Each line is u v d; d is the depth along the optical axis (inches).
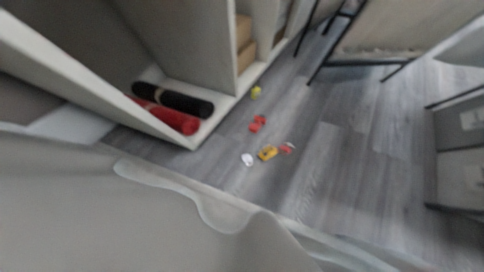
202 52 12.78
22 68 5.75
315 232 12.59
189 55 13.77
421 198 14.23
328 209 13.55
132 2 10.58
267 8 14.94
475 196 12.13
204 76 16.16
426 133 18.03
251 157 15.48
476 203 11.86
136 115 7.02
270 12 15.18
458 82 22.98
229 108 17.80
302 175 15.07
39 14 8.93
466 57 14.85
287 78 22.48
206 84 17.61
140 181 14.39
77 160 11.19
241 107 19.39
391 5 11.69
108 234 4.87
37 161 9.00
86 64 11.99
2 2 7.80
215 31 10.36
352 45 15.32
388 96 21.07
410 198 14.21
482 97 15.60
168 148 16.21
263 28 16.97
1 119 10.27
